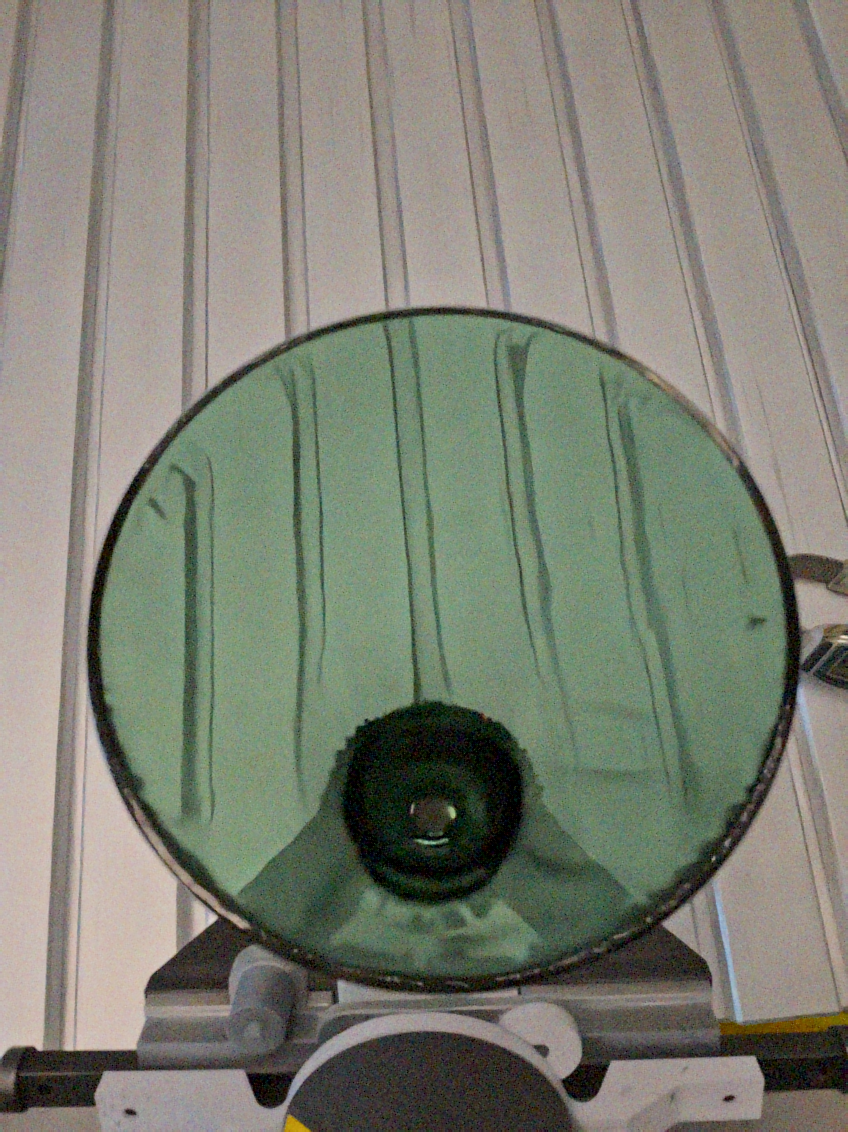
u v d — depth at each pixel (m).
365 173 0.429
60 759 0.335
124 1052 0.197
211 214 0.420
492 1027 0.173
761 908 0.316
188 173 0.430
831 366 0.392
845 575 0.347
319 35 0.460
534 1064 0.172
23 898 0.317
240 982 0.192
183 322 0.400
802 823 0.327
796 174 0.429
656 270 0.409
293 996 0.197
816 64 0.467
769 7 0.467
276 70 0.452
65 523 0.367
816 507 0.369
